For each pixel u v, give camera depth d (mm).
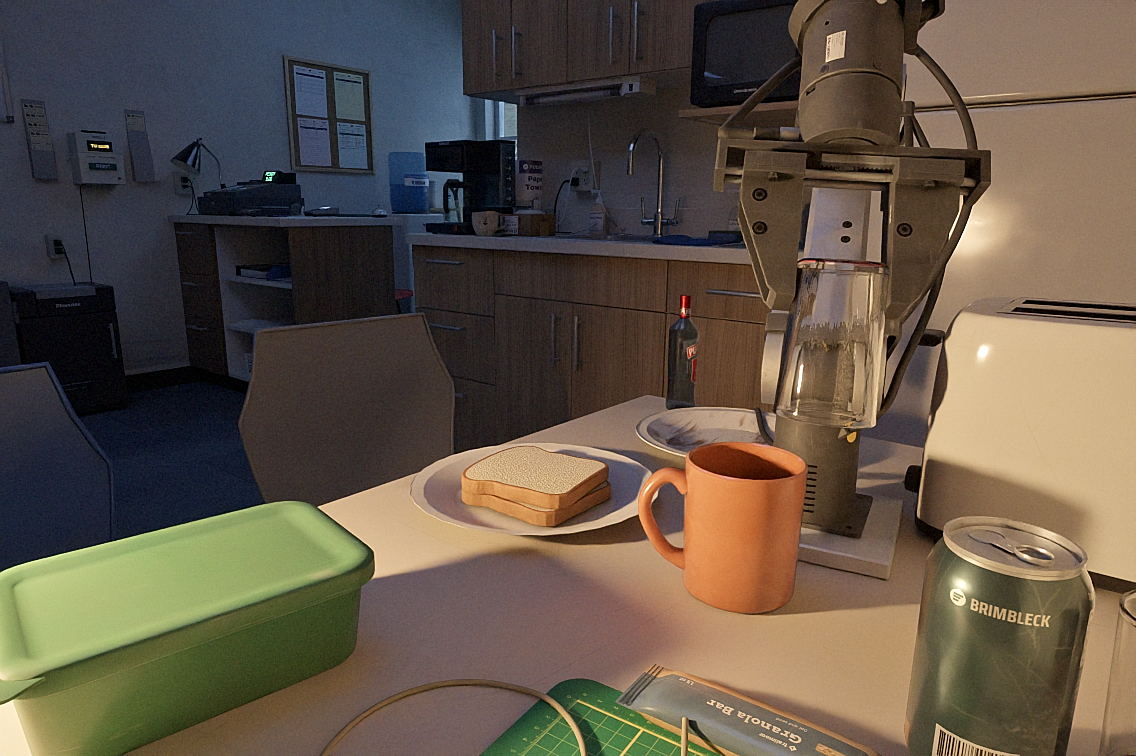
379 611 489
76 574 408
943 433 574
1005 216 1354
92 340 3489
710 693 380
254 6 4184
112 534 1001
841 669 432
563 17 2428
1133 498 495
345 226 3566
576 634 465
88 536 986
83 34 3569
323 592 399
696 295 1989
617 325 2173
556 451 774
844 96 411
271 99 4343
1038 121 1298
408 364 1421
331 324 1322
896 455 814
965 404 556
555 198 2975
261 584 400
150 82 3828
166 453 3022
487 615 486
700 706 370
